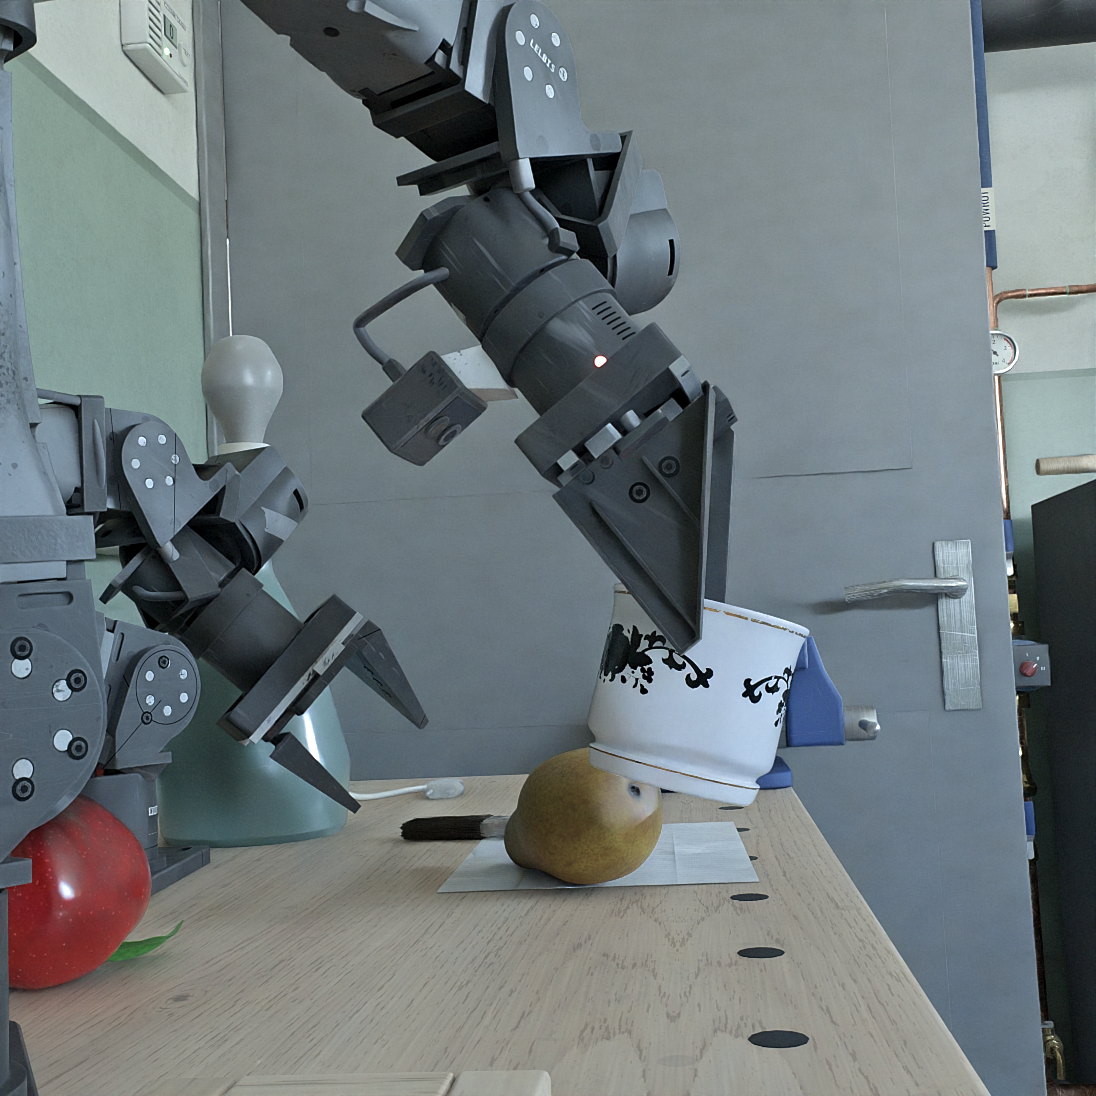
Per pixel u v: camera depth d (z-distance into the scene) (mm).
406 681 889
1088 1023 2482
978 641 1466
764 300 1519
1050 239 2828
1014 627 2386
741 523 1509
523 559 1539
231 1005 510
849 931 586
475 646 1540
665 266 647
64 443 759
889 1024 446
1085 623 2347
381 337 1577
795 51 1533
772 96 1533
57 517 387
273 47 1619
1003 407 2815
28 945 533
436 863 826
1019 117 2851
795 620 1494
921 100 1512
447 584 1549
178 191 1482
